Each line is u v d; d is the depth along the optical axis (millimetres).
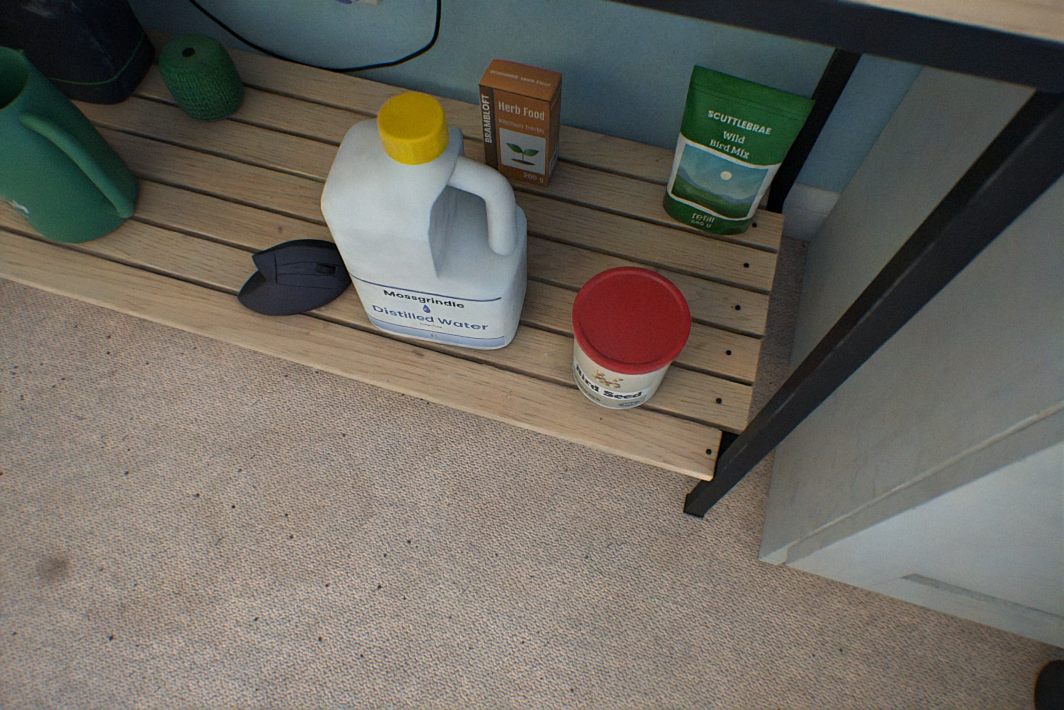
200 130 794
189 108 772
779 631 701
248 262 720
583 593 716
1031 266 368
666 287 587
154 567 727
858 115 724
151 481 765
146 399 806
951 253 290
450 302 593
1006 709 672
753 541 738
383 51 842
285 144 785
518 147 716
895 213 601
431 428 791
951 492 392
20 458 776
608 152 781
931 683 681
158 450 780
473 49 798
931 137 565
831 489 572
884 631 701
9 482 765
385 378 665
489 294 577
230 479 766
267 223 740
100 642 696
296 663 688
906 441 458
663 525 745
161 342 837
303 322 690
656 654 692
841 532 532
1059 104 219
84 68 753
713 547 736
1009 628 609
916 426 450
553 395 658
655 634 700
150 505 754
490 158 747
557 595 715
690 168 666
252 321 691
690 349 678
